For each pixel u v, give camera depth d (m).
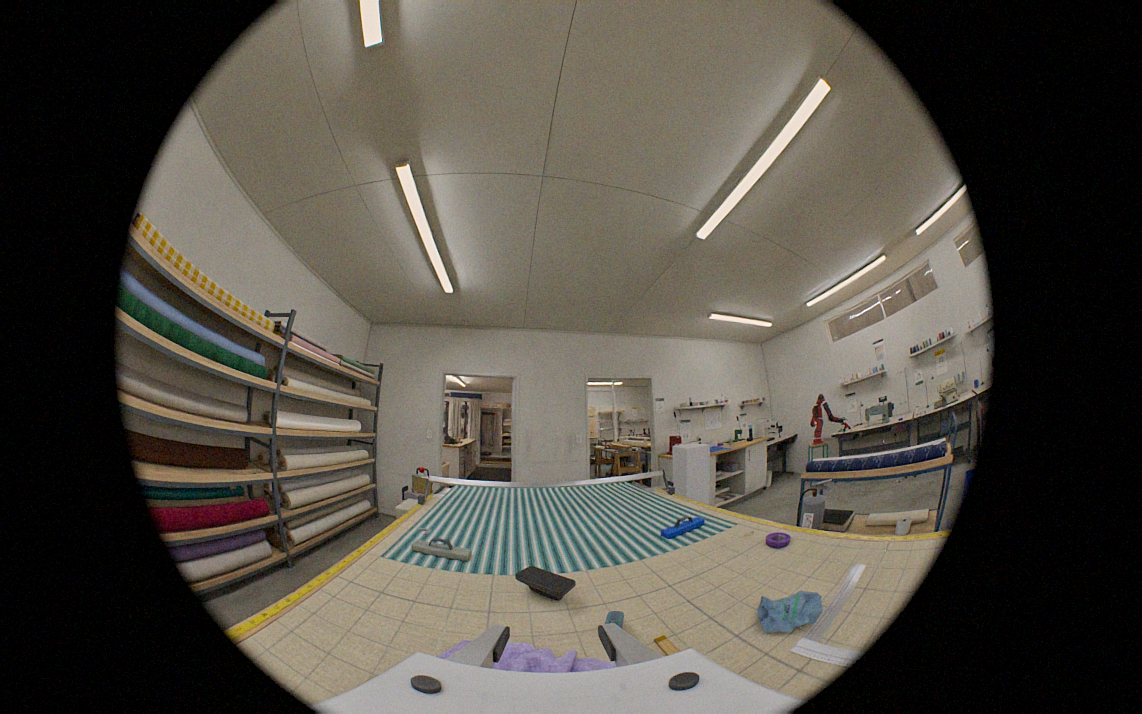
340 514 1.536
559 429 3.128
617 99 0.767
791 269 1.799
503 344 3.372
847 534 0.244
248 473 0.641
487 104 0.789
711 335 3.751
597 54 0.557
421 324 3.261
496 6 0.321
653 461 3.197
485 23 0.394
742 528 0.656
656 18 0.337
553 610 0.400
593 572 0.591
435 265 1.932
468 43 0.474
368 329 3.070
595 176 1.229
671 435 3.305
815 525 0.796
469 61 0.561
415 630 0.240
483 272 2.166
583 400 3.294
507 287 2.431
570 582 0.467
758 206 1.217
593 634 0.298
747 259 1.799
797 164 0.788
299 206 1.029
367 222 1.392
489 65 0.596
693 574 0.470
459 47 0.484
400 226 1.503
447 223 1.548
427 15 0.288
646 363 3.600
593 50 0.540
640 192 1.315
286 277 1.390
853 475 0.746
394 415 2.834
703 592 0.368
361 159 0.907
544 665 0.179
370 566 0.431
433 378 3.080
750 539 0.551
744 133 0.764
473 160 1.096
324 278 1.943
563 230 1.682
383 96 0.606
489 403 8.043
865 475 0.635
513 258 1.989
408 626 0.245
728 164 0.988
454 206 1.407
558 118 0.886
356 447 2.216
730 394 3.670
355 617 0.198
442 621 0.300
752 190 1.109
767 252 1.651
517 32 0.455
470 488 1.636
